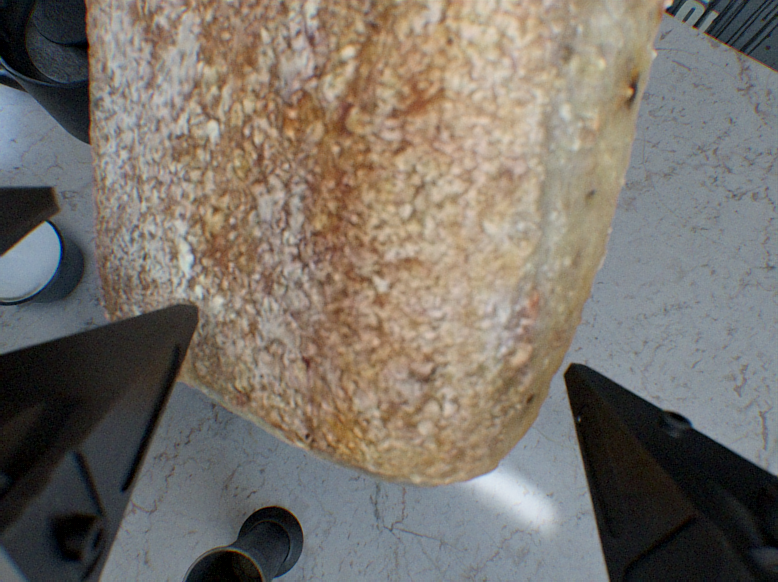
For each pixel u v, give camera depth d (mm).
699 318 426
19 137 464
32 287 395
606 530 99
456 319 84
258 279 108
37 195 101
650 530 86
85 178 455
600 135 83
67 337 87
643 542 88
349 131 85
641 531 89
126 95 132
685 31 485
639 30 83
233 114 106
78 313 429
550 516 393
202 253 118
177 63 116
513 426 99
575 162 82
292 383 104
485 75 74
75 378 77
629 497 93
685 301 429
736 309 427
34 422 68
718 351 420
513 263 82
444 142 77
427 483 109
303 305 98
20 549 54
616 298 430
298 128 93
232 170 109
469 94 75
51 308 430
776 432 406
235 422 409
